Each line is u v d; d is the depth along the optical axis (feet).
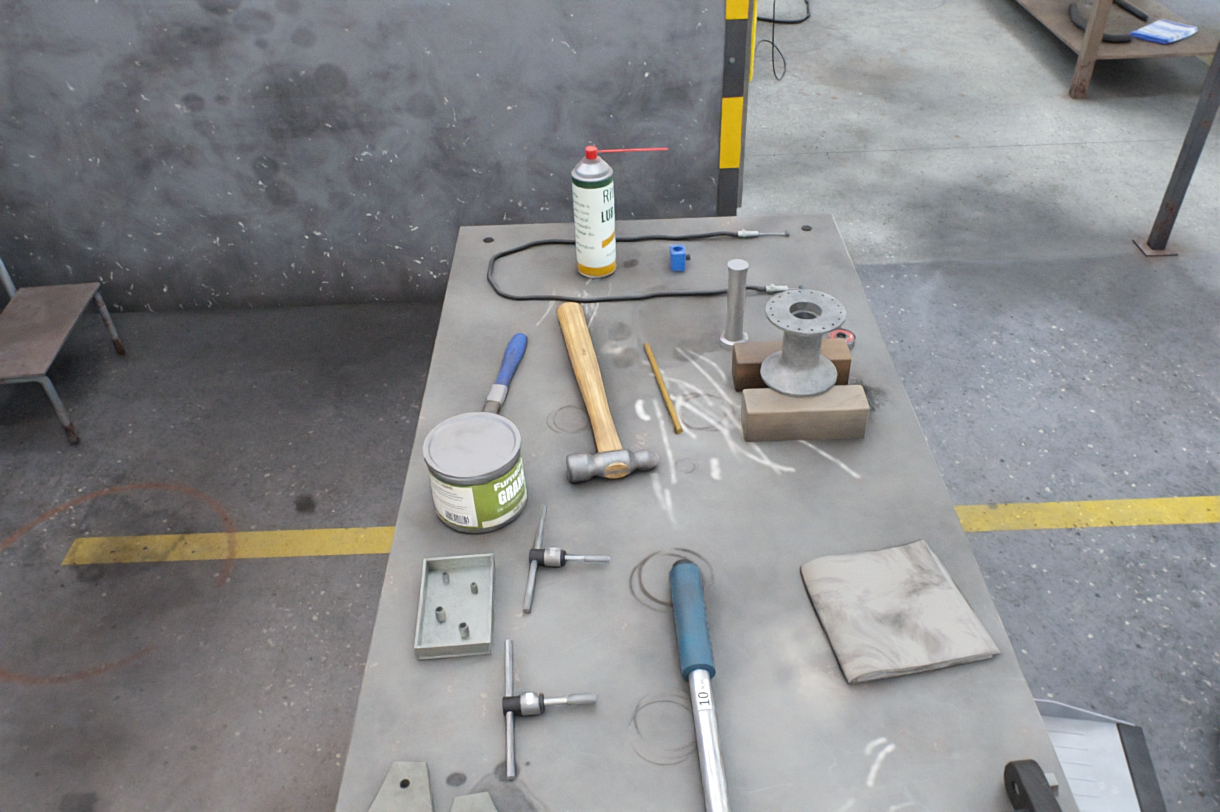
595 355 4.020
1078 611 6.335
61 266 9.165
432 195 8.783
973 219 10.476
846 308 4.334
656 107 8.304
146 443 7.946
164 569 6.858
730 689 2.804
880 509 3.351
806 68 14.151
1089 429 7.737
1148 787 5.362
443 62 8.016
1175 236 10.067
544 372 4.027
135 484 7.562
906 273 9.655
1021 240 10.095
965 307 9.151
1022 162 11.525
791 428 3.604
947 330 8.865
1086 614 6.314
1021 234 10.193
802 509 3.362
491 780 2.603
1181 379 8.203
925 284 9.486
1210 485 7.205
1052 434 7.703
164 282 9.303
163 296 9.403
